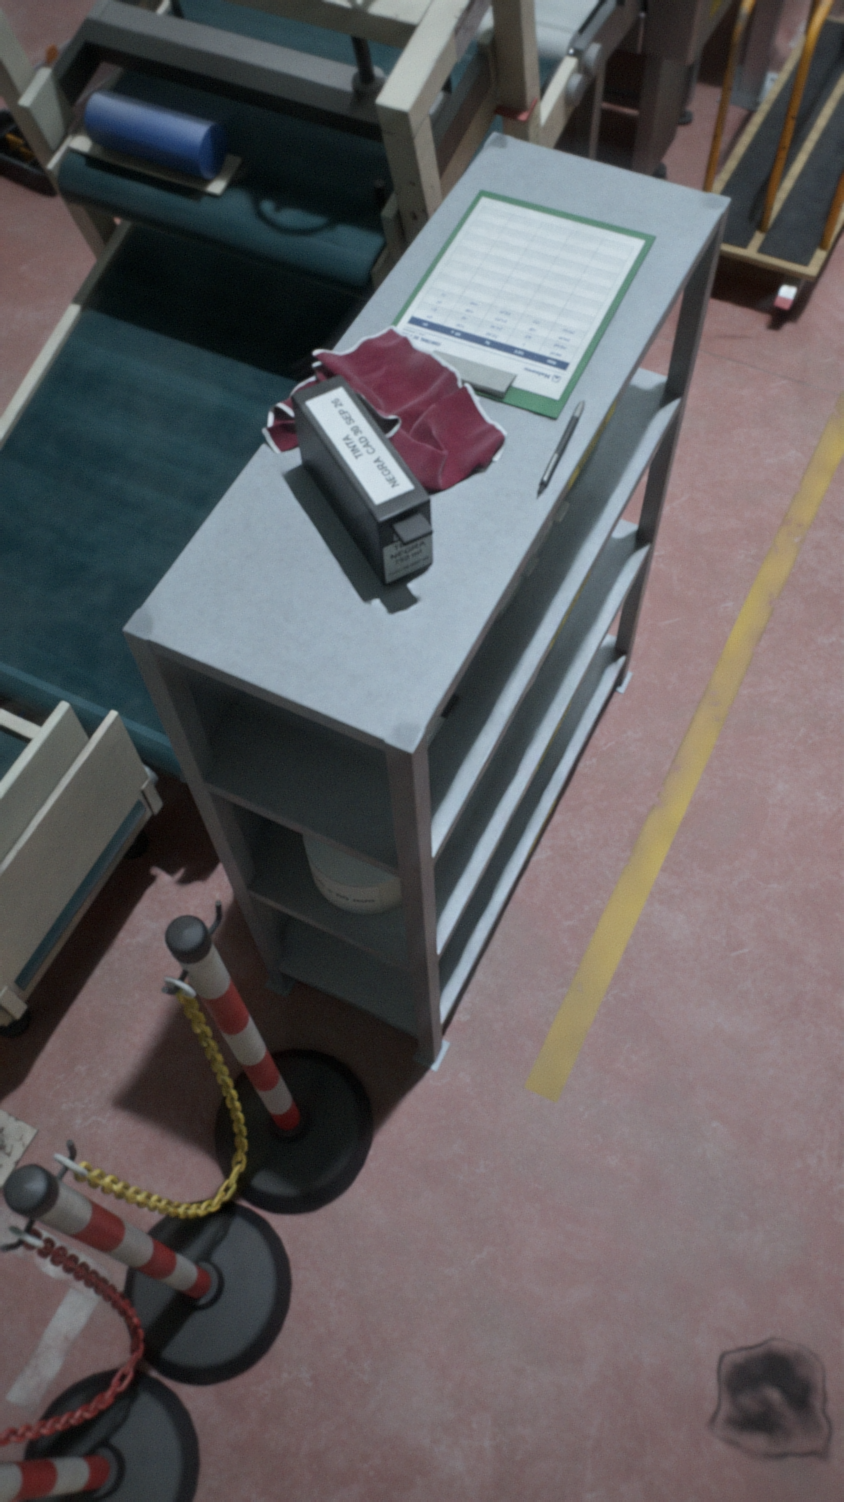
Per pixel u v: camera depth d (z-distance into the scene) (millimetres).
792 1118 1987
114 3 2028
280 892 1725
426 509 1136
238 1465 1769
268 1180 1921
